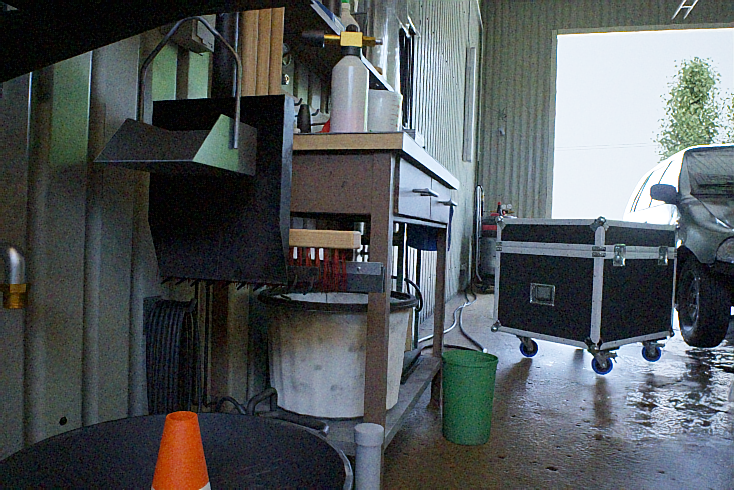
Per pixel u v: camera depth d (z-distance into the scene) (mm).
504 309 2841
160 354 987
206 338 1127
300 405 1299
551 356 2956
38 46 678
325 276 922
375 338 1155
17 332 769
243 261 841
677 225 2873
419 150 1283
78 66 855
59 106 824
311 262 974
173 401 978
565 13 7146
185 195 871
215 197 855
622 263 2547
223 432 942
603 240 2424
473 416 1636
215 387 1266
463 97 5857
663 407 2075
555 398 2164
